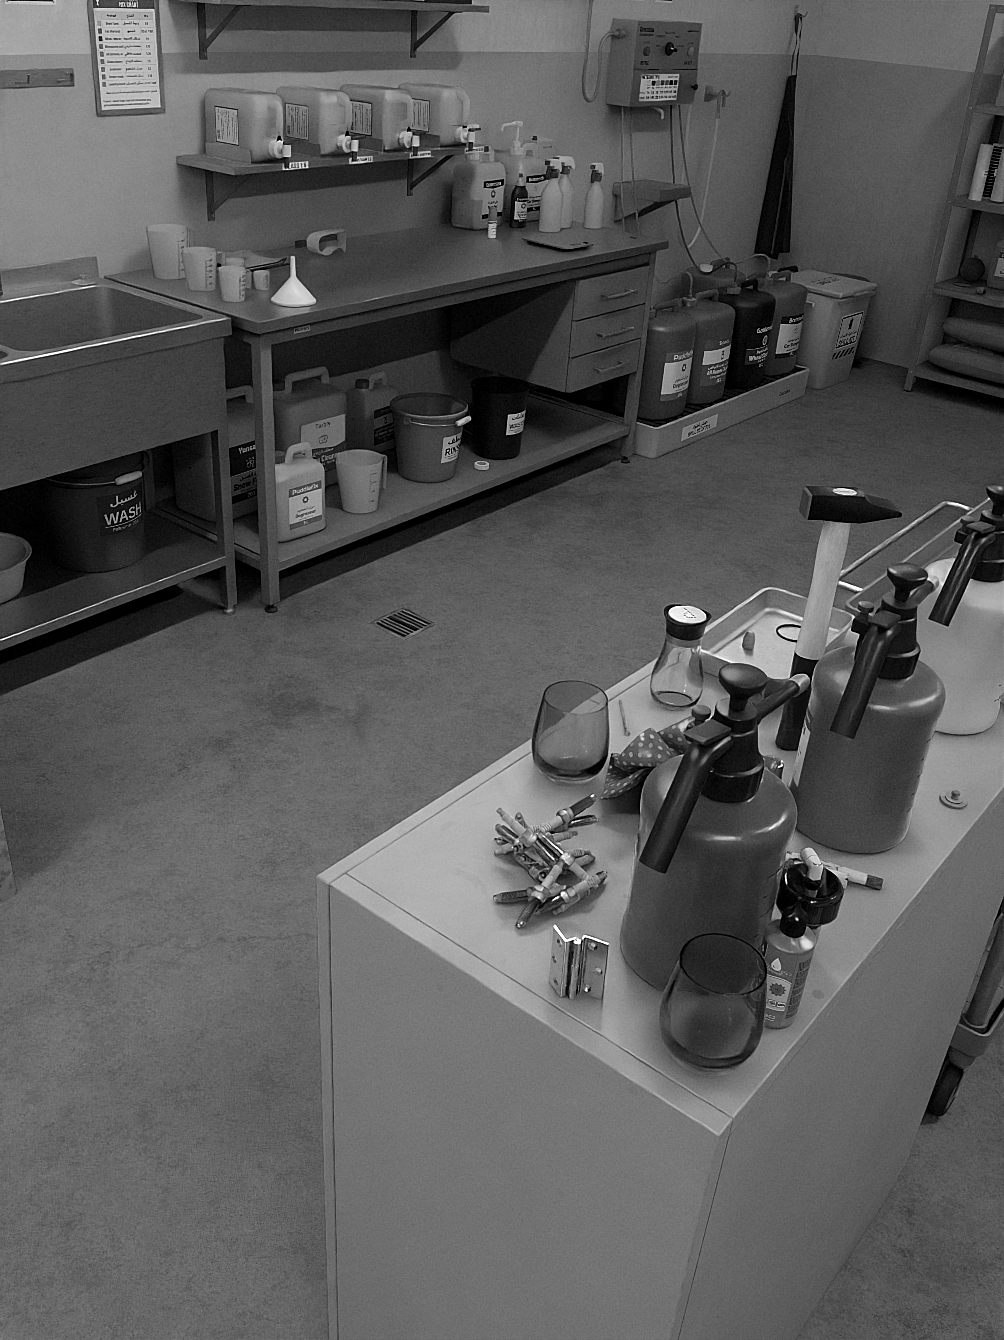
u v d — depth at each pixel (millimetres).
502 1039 1048
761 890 982
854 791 1187
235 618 3632
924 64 5982
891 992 1266
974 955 1683
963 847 1283
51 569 3400
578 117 4989
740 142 6048
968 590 1361
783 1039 1000
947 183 6123
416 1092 1174
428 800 2898
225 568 3562
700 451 5188
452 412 4313
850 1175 1538
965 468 5219
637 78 4991
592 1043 985
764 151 6264
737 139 6015
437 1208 1232
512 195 4532
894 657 1144
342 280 3654
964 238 6169
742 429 5485
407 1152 1229
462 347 4730
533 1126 1066
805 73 6299
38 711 3128
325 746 3070
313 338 4300
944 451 5401
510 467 4429
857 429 5595
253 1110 2084
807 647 1313
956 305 6305
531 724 3218
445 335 4847
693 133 5691
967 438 5587
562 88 4843
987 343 5900
